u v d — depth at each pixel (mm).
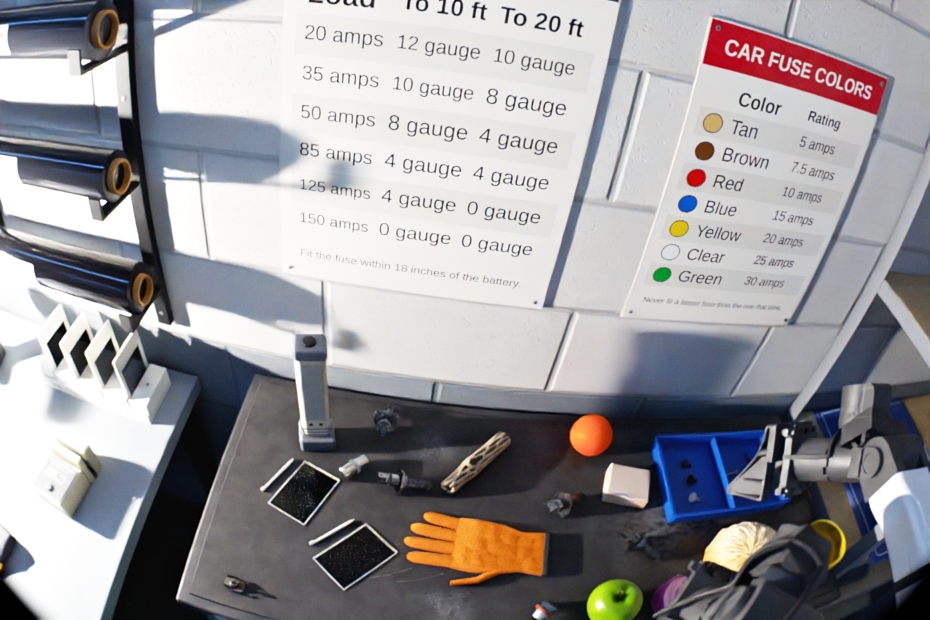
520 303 858
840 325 893
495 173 749
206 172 767
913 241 791
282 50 670
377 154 740
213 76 692
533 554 688
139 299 768
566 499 764
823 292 850
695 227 781
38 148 648
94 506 656
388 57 673
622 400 982
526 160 738
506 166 743
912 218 722
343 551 661
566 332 894
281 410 880
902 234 746
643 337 899
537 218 781
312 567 627
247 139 739
